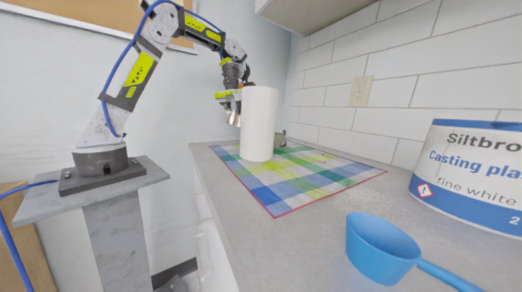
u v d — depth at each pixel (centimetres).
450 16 37.4
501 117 32.4
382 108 50.6
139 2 52.0
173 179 73.6
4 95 43.5
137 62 34.0
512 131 19.7
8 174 47.3
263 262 15.5
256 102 40.7
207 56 68.2
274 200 26.2
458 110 37.2
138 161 42.2
